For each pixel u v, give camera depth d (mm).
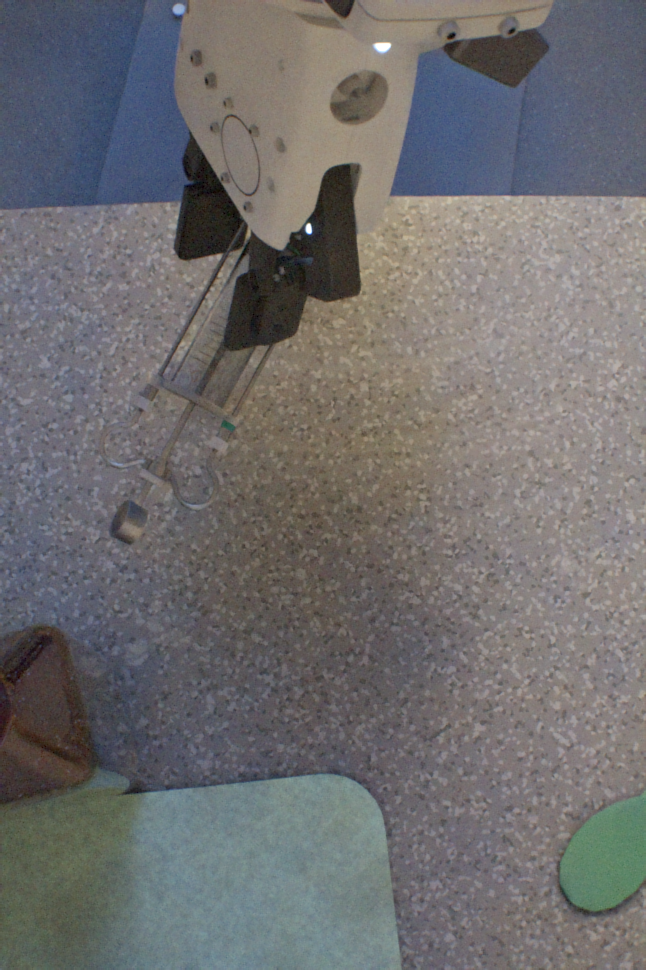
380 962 619
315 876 627
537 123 1675
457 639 652
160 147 1654
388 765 640
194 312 536
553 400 675
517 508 664
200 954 619
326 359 679
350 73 398
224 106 438
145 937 621
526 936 624
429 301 685
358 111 419
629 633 652
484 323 683
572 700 646
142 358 679
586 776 639
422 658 650
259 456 669
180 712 645
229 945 620
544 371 678
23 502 665
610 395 675
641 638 652
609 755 641
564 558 659
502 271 688
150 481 529
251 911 623
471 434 671
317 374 677
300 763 640
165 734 643
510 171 1648
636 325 683
